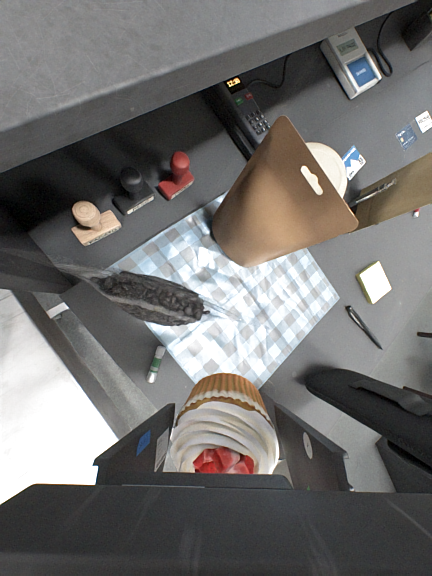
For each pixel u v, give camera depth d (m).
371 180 0.499
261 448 0.103
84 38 0.089
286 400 0.371
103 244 0.302
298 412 0.376
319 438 0.069
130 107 0.104
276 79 0.435
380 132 0.527
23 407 0.258
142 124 0.337
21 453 0.253
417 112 0.588
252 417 0.109
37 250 0.260
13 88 0.079
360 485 1.459
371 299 0.447
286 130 0.171
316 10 0.138
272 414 0.280
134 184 0.257
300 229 0.227
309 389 0.354
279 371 0.372
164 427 0.105
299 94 0.452
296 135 0.167
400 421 0.233
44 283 0.217
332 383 0.335
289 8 0.130
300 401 0.379
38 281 0.204
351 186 0.475
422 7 0.653
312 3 0.137
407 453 0.232
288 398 0.372
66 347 0.311
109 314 0.295
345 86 0.487
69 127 0.093
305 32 0.143
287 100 0.439
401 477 1.440
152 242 0.322
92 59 0.089
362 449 1.495
